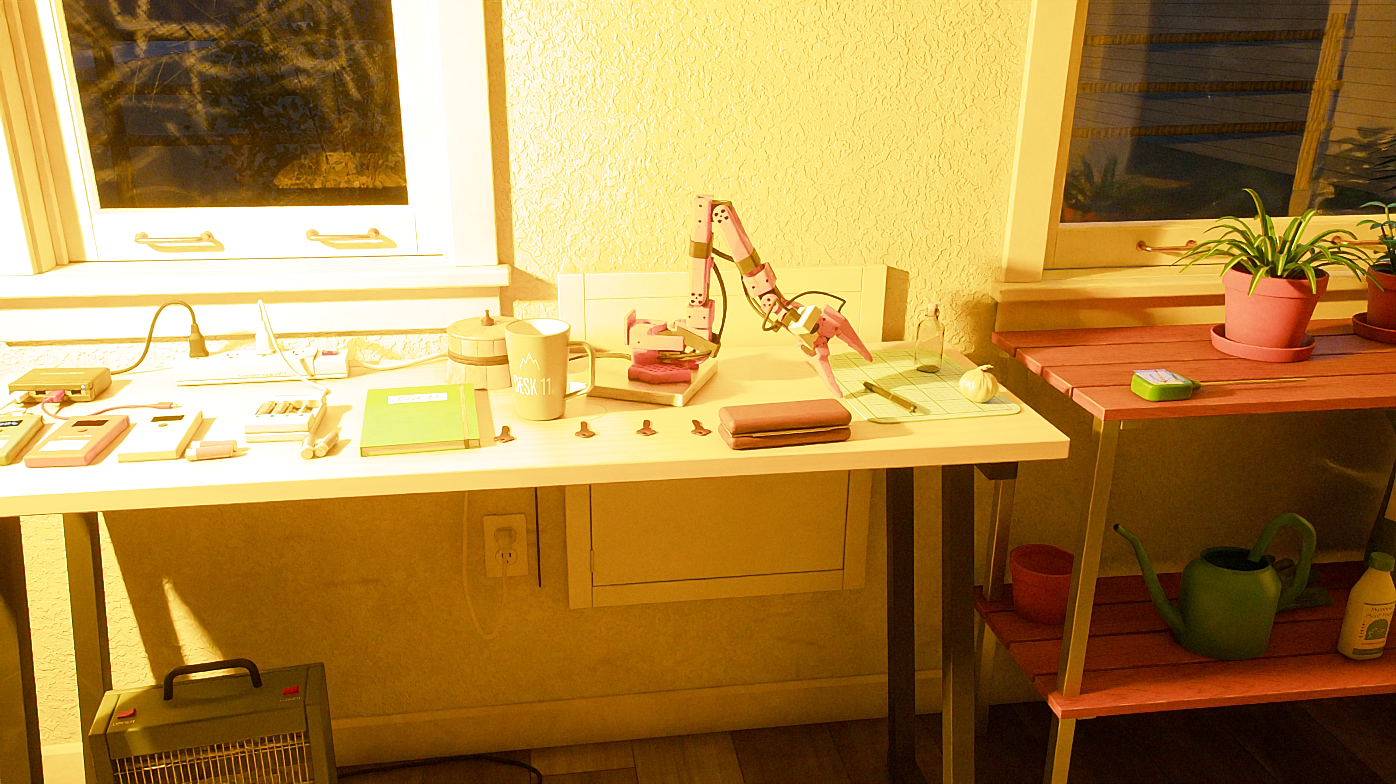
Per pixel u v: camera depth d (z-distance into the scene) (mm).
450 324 1594
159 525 1744
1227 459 2005
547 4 1569
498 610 1886
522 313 1715
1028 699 2124
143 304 1612
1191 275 1868
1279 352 1657
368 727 1913
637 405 1498
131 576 1765
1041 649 1785
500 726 1953
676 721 2007
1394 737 2044
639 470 1323
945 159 1734
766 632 1983
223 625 1818
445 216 1695
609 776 1911
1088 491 1562
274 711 1588
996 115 1723
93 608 1653
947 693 1620
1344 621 1774
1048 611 1840
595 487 1815
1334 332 1821
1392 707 2130
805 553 1918
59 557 1737
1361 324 1789
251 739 1596
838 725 2050
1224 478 2018
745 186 1701
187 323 1631
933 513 1951
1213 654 1764
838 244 1755
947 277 1803
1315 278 1568
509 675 1932
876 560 1966
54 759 1843
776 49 1638
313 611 1834
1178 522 2036
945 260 1792
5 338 1600
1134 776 1928
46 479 1255
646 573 1884
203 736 1573
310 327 1660
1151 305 1861
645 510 1843
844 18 1638
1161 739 2026
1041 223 1777
